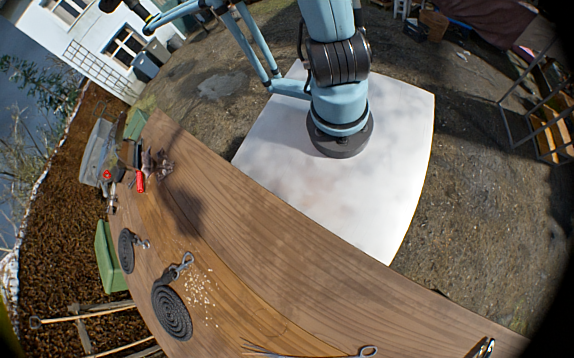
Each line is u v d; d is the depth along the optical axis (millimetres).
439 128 714
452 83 699
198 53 2650
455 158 609
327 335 153
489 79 450
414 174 260
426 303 106
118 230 493
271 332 186
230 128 1452
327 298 183
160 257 339
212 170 353
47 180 1184
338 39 145
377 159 308
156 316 260
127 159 485
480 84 523
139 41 3013
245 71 1693
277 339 176
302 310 188
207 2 169
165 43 3574
